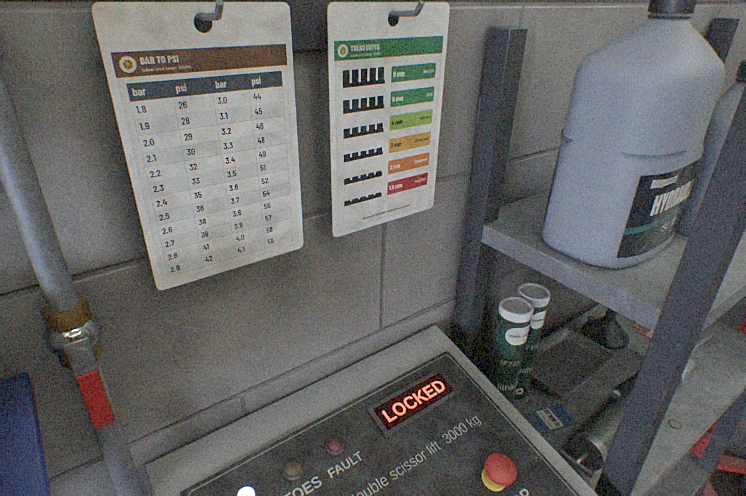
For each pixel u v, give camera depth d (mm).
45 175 396
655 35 536
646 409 583
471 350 850
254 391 632
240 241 497
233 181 467
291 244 538
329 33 466
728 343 1083
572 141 587
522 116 741
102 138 410
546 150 816
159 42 382
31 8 350
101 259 449
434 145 611
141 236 463
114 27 361
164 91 398
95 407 424
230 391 608
